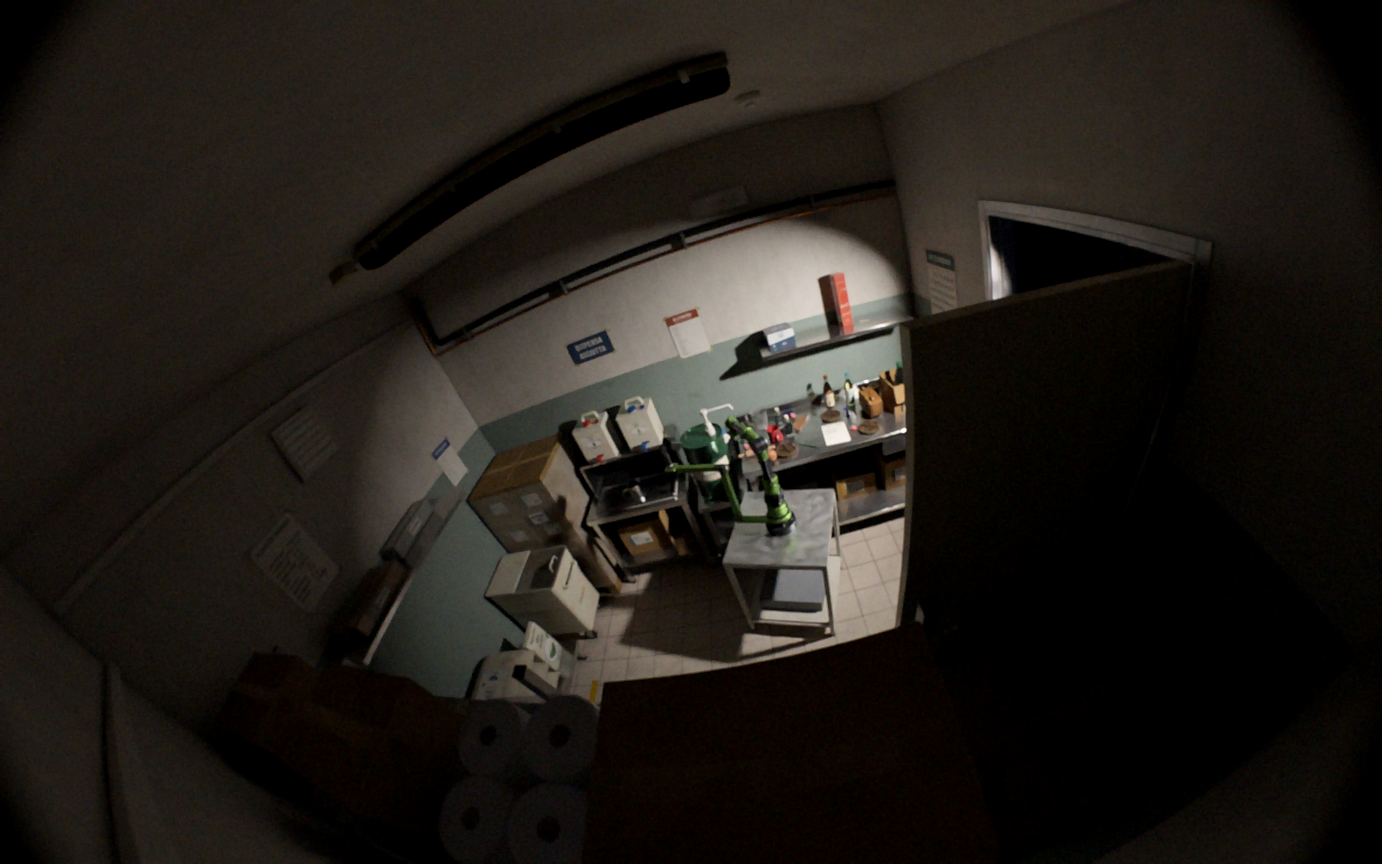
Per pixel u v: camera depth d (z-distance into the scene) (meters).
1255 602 0.322
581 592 2.708
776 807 0.336
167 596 0.666
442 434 2.546
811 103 1.464
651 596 2.958
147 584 0.600
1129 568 0.845
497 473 2.746
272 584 1.141
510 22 0.333
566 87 0.640
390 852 0.580
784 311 2.410
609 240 2.193
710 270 2.286
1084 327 0.559
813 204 1.968
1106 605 0.966
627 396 2.792
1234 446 0.407
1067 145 0.659
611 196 2.041
